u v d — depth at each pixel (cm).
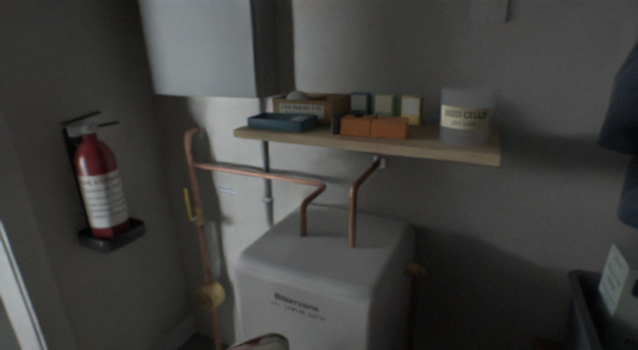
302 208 79.6
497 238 82.3
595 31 63.1
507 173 77.0
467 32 71.8
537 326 84.8
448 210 85.3
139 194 115.6
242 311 77.2
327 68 87.2
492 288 86.7
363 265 70.5
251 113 101.1
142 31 108.7
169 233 129.5
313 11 84.1
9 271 85.8
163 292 130.4
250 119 72.1
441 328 96.5
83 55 93.9
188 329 143.3
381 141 61.4
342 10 81.2
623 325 60.2
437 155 56.5
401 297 80.2
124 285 114.7
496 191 79.2
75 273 99.5
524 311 85.0
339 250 75.9
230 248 122.6
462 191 82.5
